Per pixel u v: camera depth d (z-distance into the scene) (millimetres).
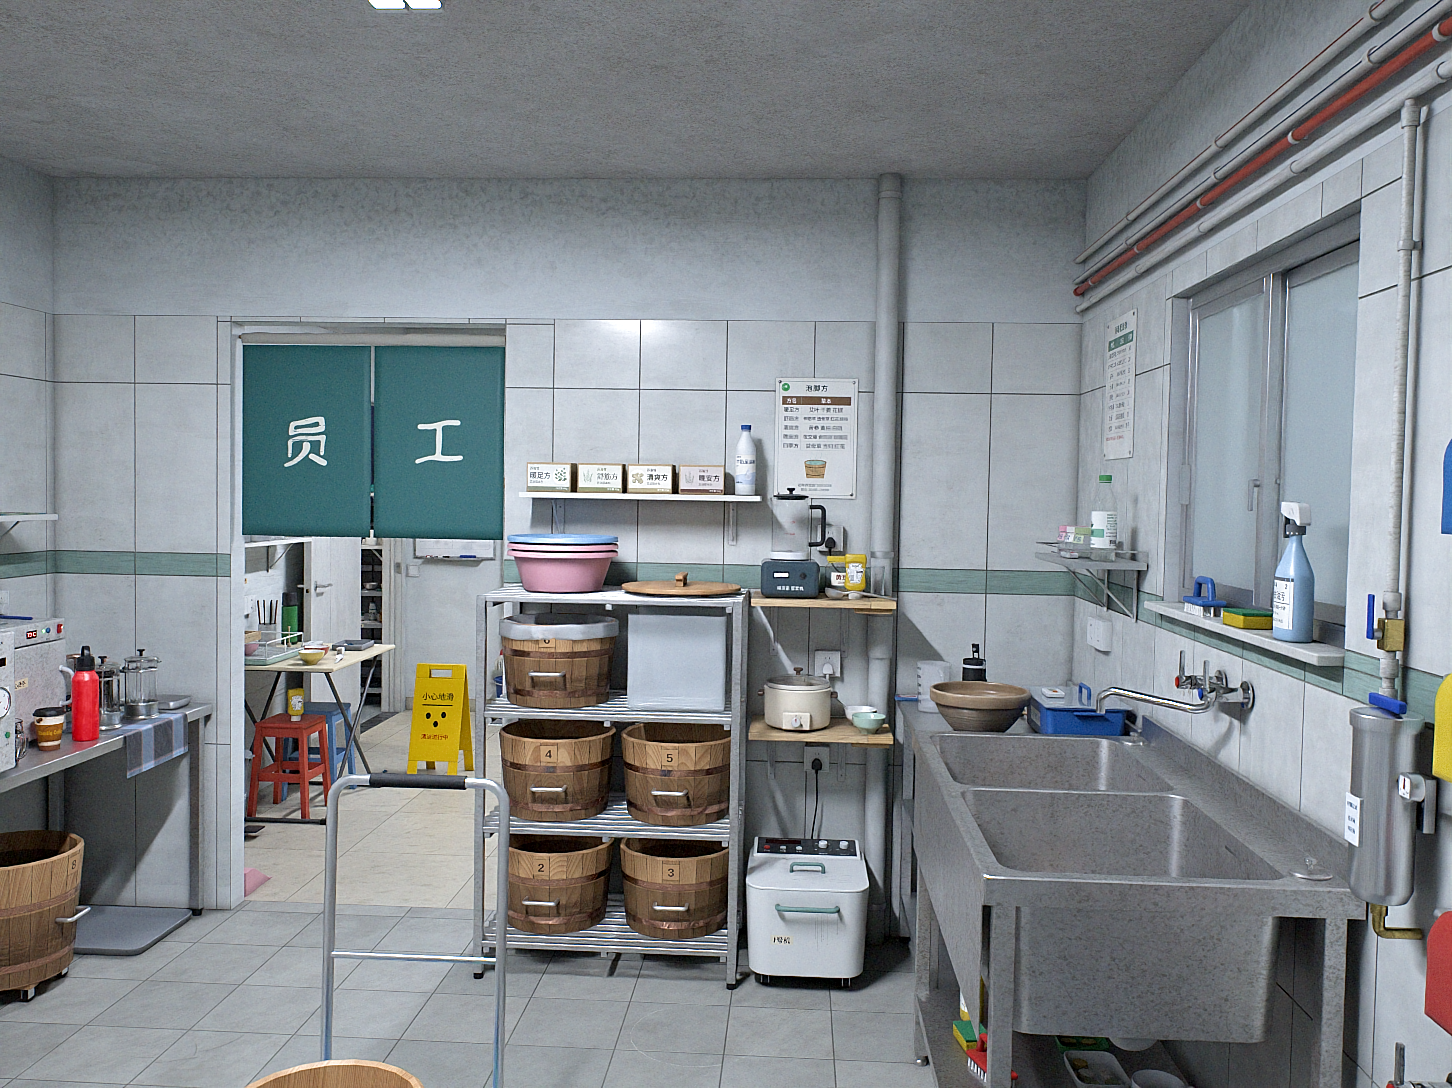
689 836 3567
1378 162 1917
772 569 3722
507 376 4035
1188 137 2878
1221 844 2267
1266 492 2471
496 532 4112
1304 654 2053
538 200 4011
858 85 3038
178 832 4167
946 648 3980
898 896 4021
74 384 4129
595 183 3997
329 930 2648
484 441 4102
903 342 3953
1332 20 2103
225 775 4148
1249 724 2411
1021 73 2931
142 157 3832
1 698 3032
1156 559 3054
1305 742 2146
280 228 4068
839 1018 3393
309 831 5127
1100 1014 1977
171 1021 3301
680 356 3997
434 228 4036
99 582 4150
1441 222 1724
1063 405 3926
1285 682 2239
